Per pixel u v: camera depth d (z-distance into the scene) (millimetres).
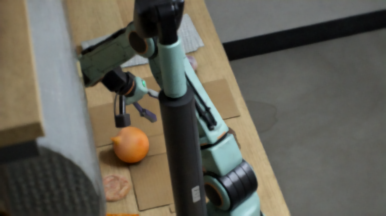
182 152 1294
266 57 3611
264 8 3477
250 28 3528
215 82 2139
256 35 3559
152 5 1167
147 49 1407
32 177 1141
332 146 3205
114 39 1475
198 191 1361
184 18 2314
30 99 694
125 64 2211
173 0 1172
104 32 2330
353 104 3360
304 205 3010
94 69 1554
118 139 1911
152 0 1170
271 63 3580
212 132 1442
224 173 1459
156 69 1435
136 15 1177
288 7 3501
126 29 1421
